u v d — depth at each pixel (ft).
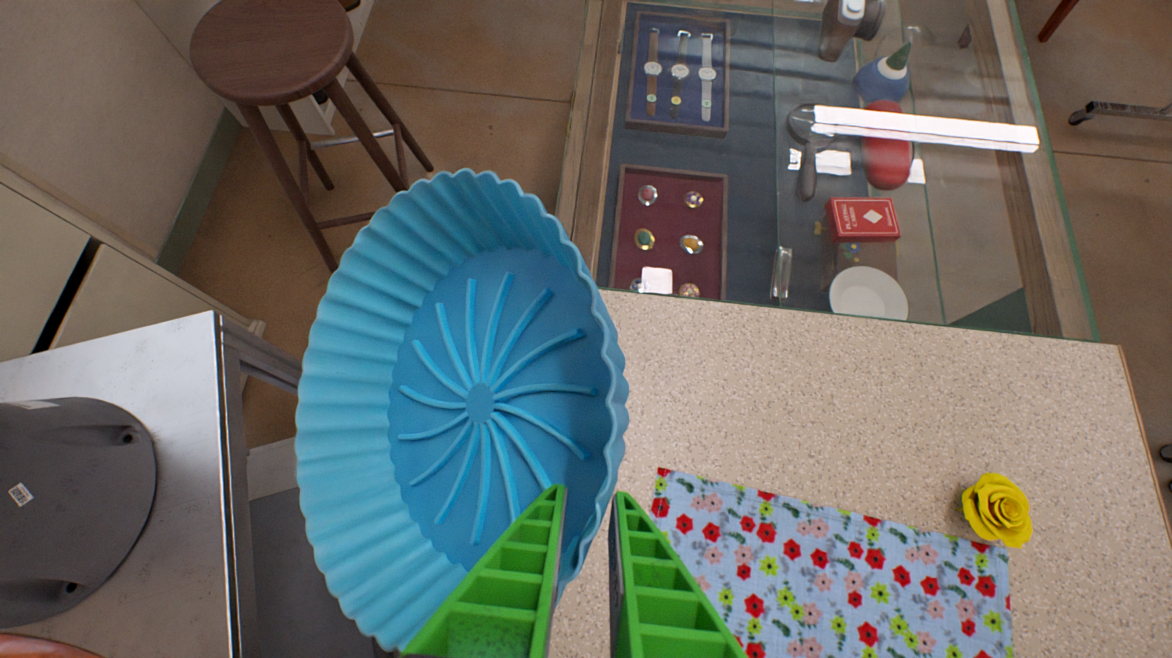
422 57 6.048
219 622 1.725
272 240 5.175
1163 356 4.909
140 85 4.419
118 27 4.171
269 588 3.360
